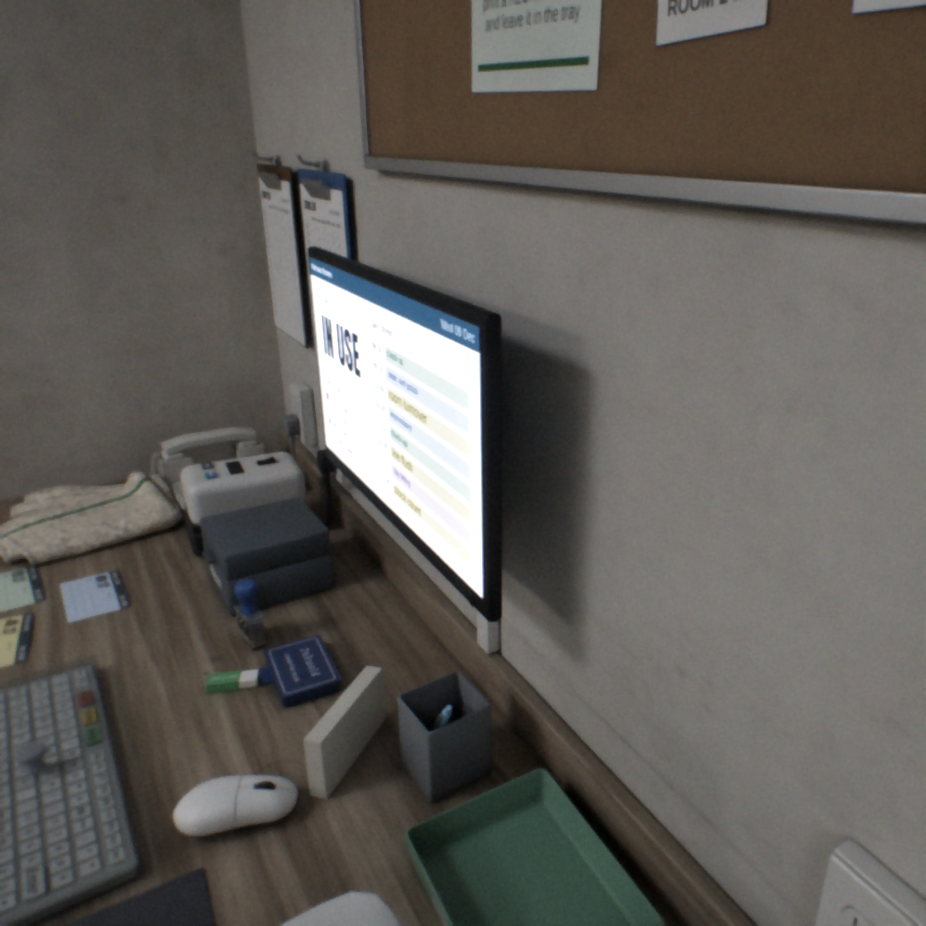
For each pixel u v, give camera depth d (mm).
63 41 1235
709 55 477
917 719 457
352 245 1115
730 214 506
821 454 480
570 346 691
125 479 1498
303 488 1292
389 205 975
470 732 790
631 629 693
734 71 464
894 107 385
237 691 933
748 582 556
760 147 458
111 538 1239
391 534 1209
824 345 463
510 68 662
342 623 1080
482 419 651
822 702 517
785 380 493
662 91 517
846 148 411
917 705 455
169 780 797
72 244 1328
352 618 1093
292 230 1303
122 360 1430
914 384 419
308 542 1114
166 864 704
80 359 1389
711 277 530
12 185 1254
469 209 801
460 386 673
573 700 809
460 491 715
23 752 762
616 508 678
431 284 913
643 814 716
